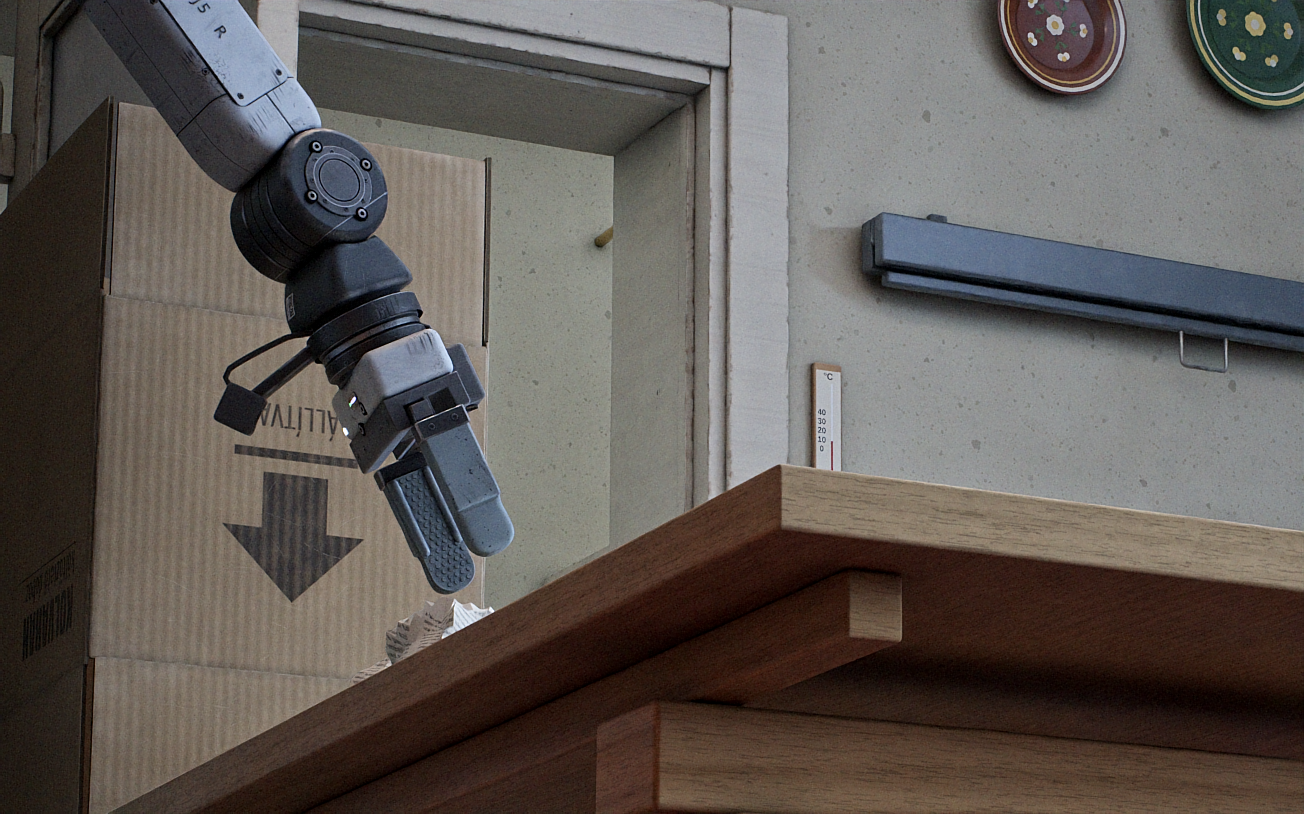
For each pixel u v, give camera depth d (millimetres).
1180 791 1553
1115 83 4879
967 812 1501
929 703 1603
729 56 4590
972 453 4657
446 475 2079
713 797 1448
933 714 1628
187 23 2100
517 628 1500
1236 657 1512
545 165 6829
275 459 2348
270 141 2109
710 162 4560
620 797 1465
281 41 3310
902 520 1315
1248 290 4829
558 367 6759
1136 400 4794
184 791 1891
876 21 4718
